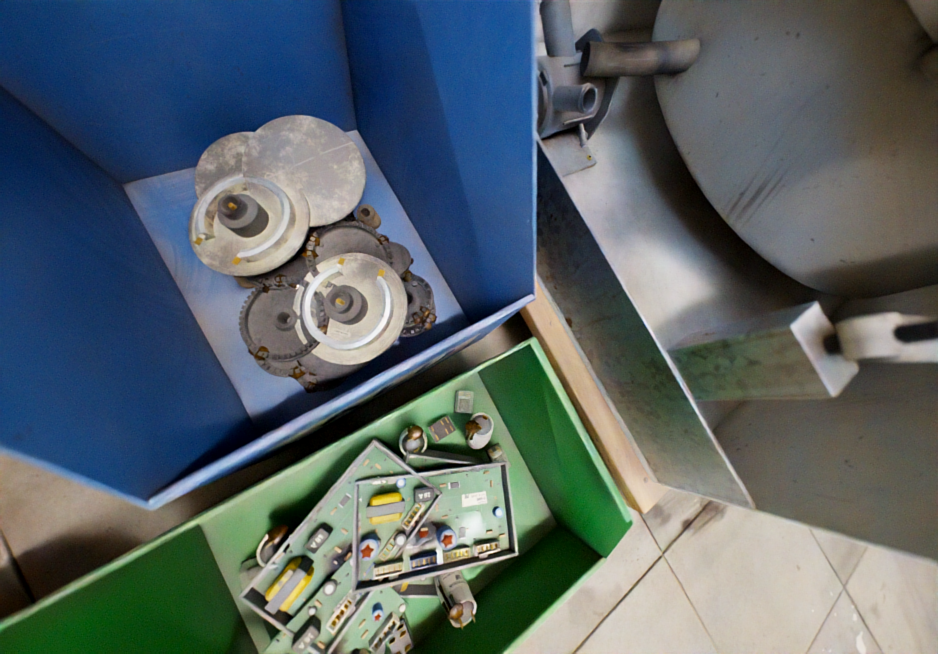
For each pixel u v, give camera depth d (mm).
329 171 330
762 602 505
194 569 288
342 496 304
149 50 275
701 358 236
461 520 324
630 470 353
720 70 286
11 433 131
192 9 267
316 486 355
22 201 206
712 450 262
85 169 302
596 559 337
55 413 153
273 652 257
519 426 384
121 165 343
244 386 355
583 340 342
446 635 342
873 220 269
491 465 341
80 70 264
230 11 280
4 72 244
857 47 217
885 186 248
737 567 504
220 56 304
